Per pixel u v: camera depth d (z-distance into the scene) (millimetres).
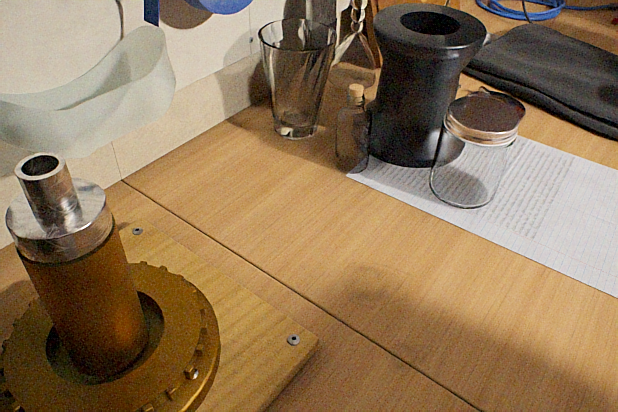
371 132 603
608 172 600
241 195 545
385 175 580
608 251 501
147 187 550
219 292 427
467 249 497
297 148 615
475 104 511
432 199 551
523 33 839
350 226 515
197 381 349
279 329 402
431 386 386
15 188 460
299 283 457
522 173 592
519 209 543
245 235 500
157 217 515
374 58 772
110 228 289
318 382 385
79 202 280
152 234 476
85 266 279
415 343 414
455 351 410
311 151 611
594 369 402
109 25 450
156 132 569
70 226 266
